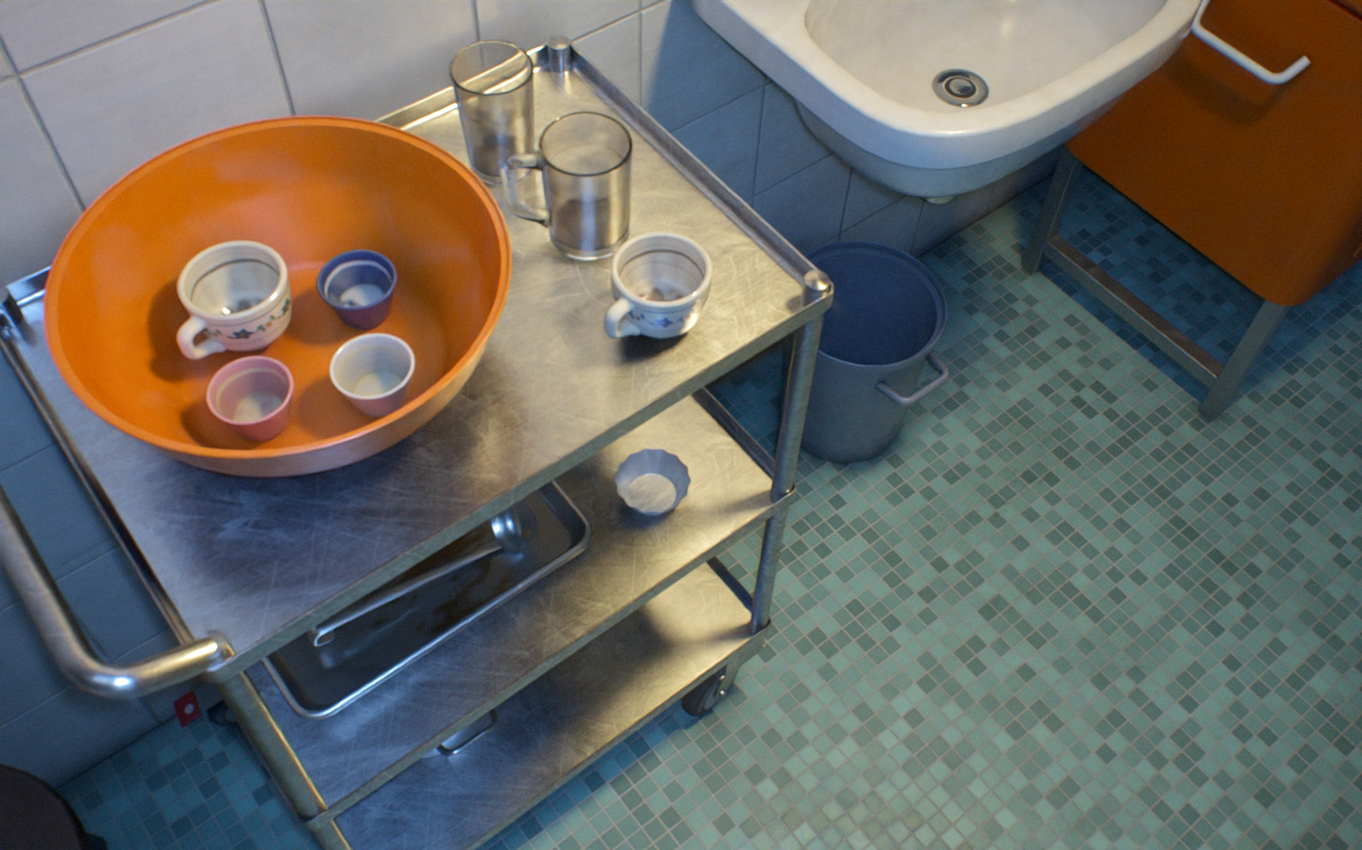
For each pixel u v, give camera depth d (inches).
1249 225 71.23
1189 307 88.25
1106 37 59.74
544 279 44.13
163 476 38.62
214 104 43.68
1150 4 57.10
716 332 43.13
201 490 38.40
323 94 46.41
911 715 69.38
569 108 49.41
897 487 78.14
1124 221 92.92
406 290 43.27
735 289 44.33
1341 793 68.05
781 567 74.40
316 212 43.11
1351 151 64.00
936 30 60.49
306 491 38.57
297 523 37.90
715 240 45.66
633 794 65.99
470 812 58.37
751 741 68.03
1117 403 82.92
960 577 74.64
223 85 43.41
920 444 80.15
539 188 46.74
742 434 55.58
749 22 52.03
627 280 42.69
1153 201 75.98
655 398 40.30
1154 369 84.78
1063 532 76.85
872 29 58.32
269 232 42.90
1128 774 68.05
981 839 65.56
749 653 65.07
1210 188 72.12
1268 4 63.60
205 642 34.15
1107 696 70.66
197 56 42.02
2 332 41.44
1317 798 67.81
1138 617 73.69
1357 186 65.24
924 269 74.34
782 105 66.17
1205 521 77.86
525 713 61.33
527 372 41.70
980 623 72.92
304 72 45.22
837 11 55.73
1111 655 72.16
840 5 55.65
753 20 51.98
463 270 41.68
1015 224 92.15
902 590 73.92
